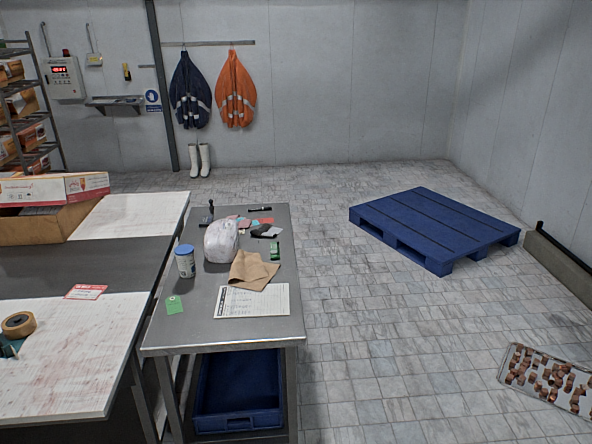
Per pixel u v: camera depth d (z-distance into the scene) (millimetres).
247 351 2319
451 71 5314
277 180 5218
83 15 4702
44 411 1269
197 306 1703
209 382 2131
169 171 5565
